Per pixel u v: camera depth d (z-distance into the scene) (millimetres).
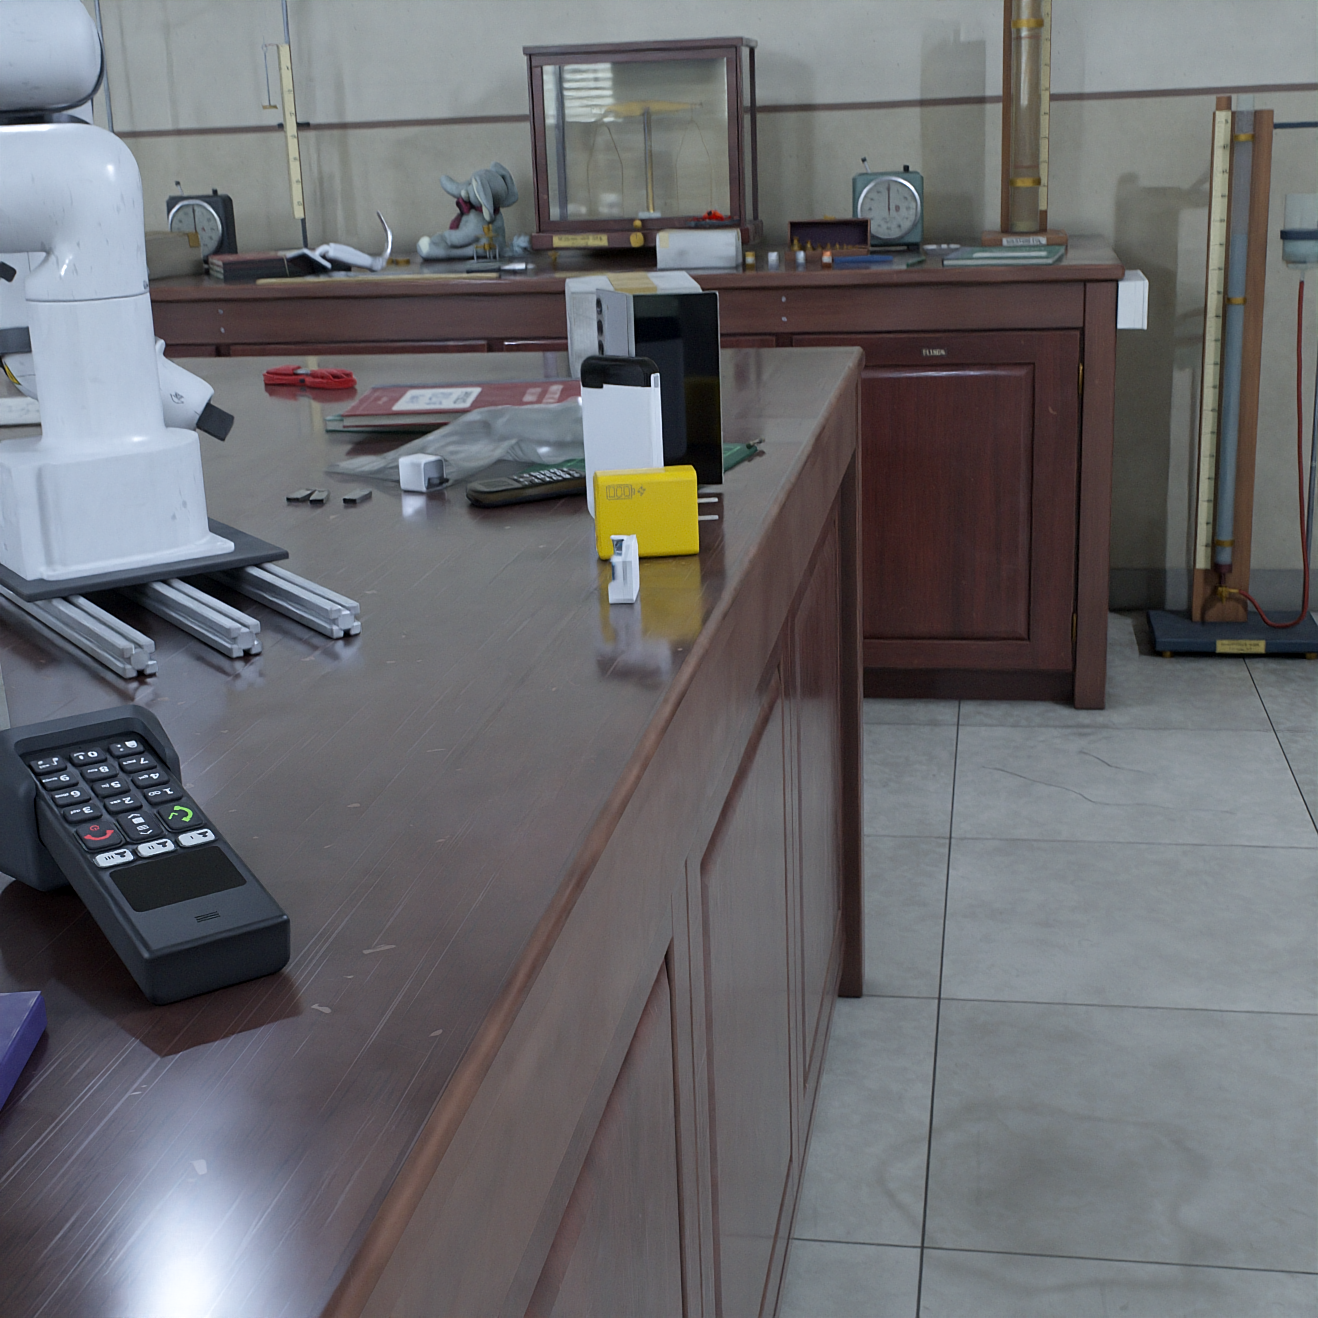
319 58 4491
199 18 4513
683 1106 1239
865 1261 2037
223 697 1057
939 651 3820
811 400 2016
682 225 4097
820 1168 2218
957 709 3851
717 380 1547
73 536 1235
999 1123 2299
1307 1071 2391
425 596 1261
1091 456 3667
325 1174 575
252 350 3889
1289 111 4156
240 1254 537
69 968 724
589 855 823
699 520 1458
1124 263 4307
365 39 4459
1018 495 3701
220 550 1289
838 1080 2415
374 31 4450
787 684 1831
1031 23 3937
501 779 910
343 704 1036
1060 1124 2292
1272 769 3444
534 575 1306
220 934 690
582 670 1081
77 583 1221
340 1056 647
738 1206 1513
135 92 4591
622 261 4059
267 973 709
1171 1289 1969
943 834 3204
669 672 1070
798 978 1974
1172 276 4297
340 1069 639
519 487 1538
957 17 4219
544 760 934
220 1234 547
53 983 712
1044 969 2697
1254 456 4107
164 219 4670
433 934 741
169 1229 550
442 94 4465
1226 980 2642
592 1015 856
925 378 3667
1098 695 3800
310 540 1443
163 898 707
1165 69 4175
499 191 4283
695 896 1278
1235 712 3763
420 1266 601
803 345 3691
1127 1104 2330
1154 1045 2471
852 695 2506
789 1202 1916
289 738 983
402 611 1225
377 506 1559
